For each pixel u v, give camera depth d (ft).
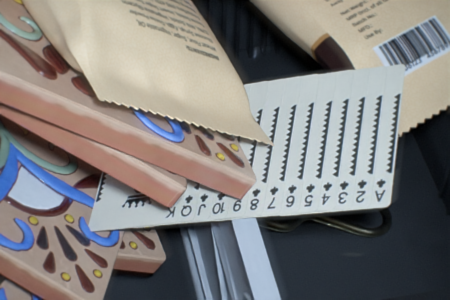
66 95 1.093
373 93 1.261
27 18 1.166
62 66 1.128
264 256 1.229
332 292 1.673
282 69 1.988
